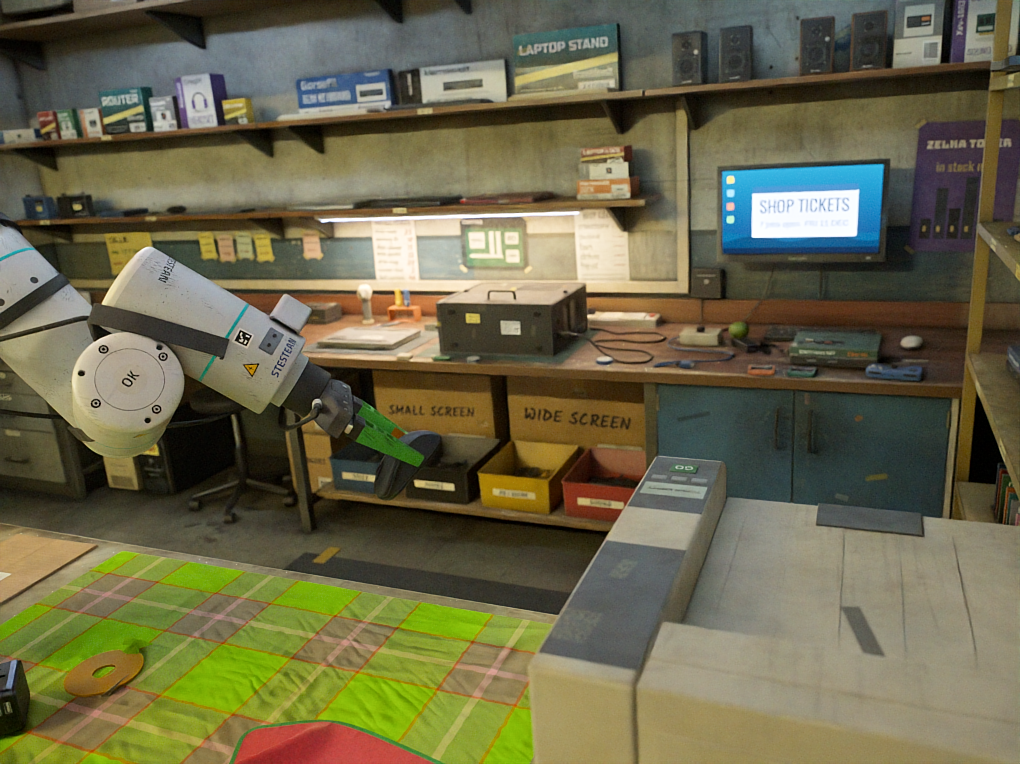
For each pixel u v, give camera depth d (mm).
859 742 460
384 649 976
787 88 2846
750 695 491
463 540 3200
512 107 3023
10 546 1302
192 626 1051
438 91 3268
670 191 3093
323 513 3520
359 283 3697
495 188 3352
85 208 3953
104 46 3889
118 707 906
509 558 3041
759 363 2595
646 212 3149
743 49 2657
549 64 3075
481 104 2991
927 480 2389
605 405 3218
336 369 3909
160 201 4024
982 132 2665
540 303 2803
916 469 2392
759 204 2812
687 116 2893
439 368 2870
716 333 2820
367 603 1076
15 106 4135
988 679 490
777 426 2474
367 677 927
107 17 3481
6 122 4096
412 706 874
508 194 3180
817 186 2728
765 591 669
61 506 3780
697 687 501
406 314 3650
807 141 2869
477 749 807
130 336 815
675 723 502
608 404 3212
